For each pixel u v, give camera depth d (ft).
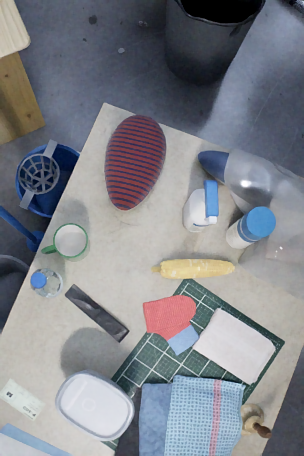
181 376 3.404
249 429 3.140
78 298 3.656
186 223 3.773
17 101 6.048
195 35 5.998
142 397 3.277
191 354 3.519
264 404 3.373
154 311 3.610
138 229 3.891
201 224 3.537
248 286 3.724
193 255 3.816
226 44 6.134
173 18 6.096
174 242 3.854
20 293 3.690
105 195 3.990
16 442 3.246
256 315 3.638
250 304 3.671
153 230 3.889
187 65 6.847
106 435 2.845
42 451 3.229
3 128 6.536
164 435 3.122
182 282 3.726
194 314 3.626
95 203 3.965
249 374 3.376
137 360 3.502
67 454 3.225
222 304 3.662
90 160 4.097
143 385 3.334
